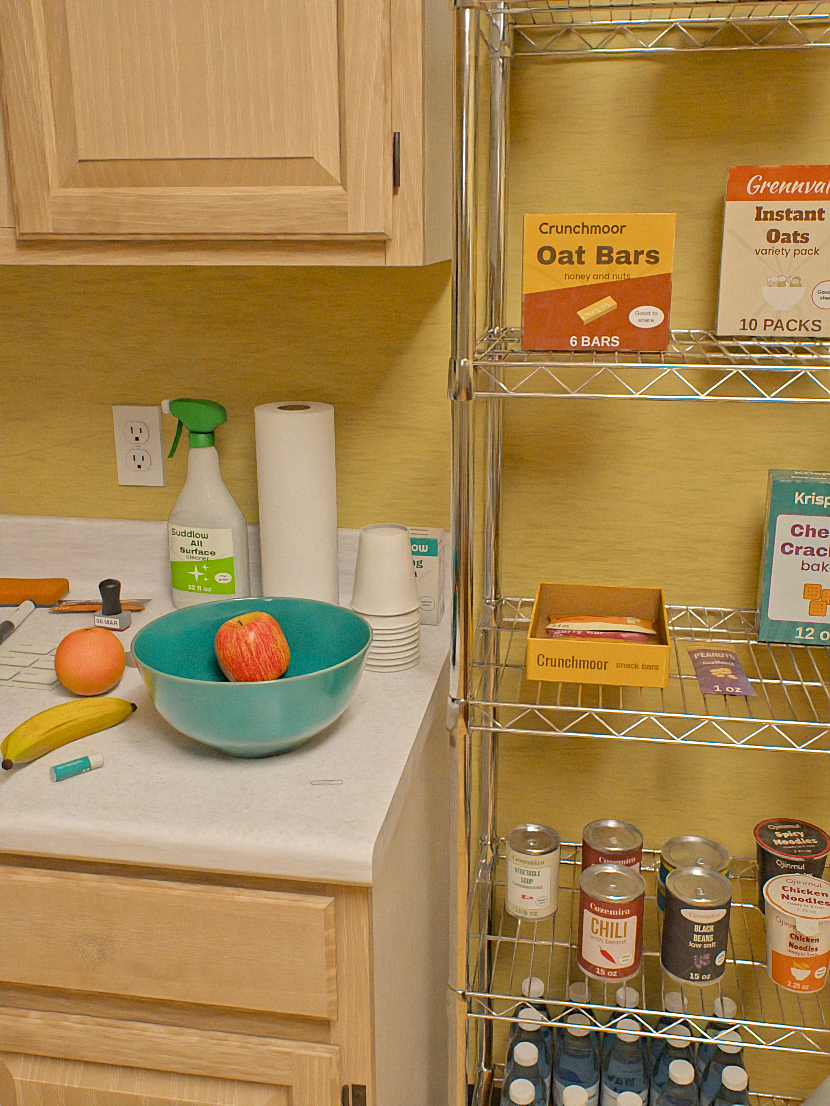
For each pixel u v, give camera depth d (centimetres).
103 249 115.4
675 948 129.7
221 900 97.2
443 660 132.7
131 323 148.9
